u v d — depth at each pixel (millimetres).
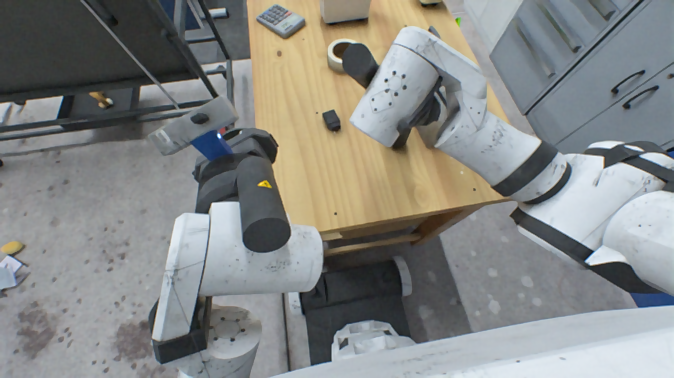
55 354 1227
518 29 1642
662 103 1074
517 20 1656
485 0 1935
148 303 1310
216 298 1318
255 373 1192
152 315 199
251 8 880
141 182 1577
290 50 800
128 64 1224
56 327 1272
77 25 1043
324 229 577
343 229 595
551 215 278
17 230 1463
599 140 1326
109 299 1319
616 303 1303
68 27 1044
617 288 1330
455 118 299
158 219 1484
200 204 236
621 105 1211
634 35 1126
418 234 1220
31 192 1553
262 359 1213
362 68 277
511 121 1744
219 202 236
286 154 654
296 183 622
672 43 1019
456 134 279
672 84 1037
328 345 1087
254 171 215
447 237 1436
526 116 1749
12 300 1321
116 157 1646
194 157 1645
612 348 61
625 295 1317
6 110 1794
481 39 2053
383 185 619
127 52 1172
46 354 1228
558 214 273
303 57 788
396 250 1409
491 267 1372
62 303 1313
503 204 1511
